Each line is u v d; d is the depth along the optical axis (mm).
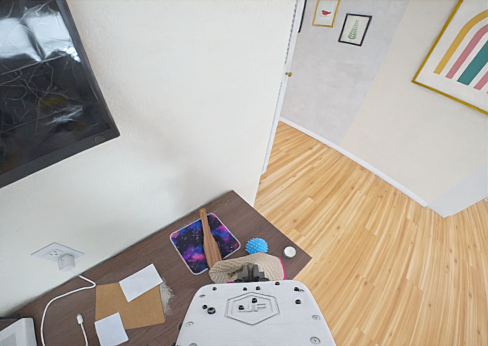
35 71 91
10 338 171
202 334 68
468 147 833
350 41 1127
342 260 948
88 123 160
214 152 475
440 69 758
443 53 692
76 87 126
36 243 223
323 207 1277
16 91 88
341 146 1841
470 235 1036
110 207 331
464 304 615
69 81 118
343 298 761
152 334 284
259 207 1246
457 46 609
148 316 313
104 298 322
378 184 1526
